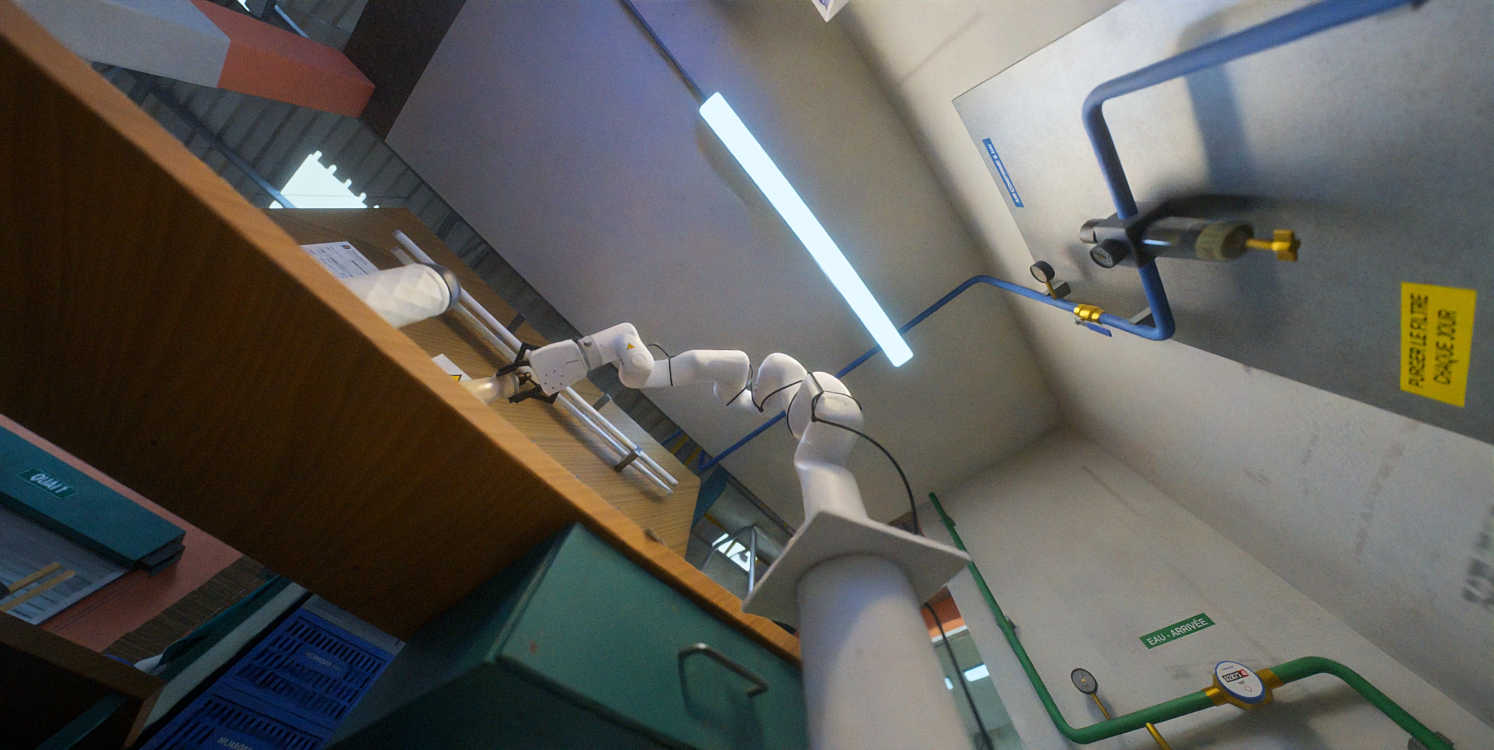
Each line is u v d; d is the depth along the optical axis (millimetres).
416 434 367
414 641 510
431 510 418
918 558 402
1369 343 422
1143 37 434
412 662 425
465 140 1230
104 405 368
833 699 286
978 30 661
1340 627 774
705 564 1665
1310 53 319
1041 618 1204
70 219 276
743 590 1935
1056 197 782
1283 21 281
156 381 350
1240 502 862
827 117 1185
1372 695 655
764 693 455
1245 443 730
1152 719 834
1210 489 947
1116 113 535
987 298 1431
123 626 3397
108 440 392
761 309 1482
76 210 272
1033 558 1360
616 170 1271
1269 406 621
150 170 258
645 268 1422
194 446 390
